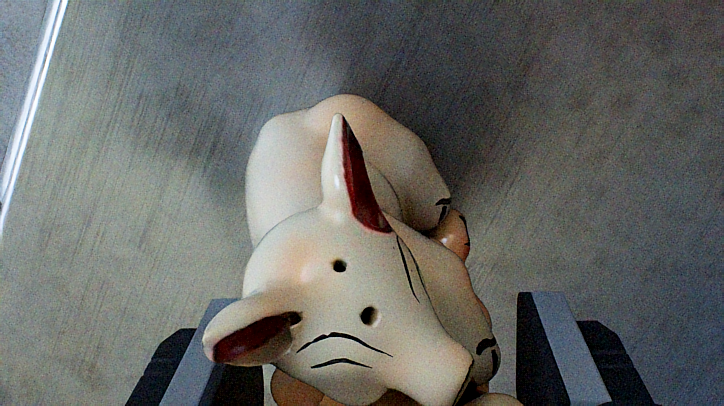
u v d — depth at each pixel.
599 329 0.133
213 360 0.109
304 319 0.111
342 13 0.158
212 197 0.172
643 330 0.192
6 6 1.033
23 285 0.178
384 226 0.122
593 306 0.189
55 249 0.175
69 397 0.191
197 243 0.176
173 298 0.182
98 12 0.156
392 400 0.132
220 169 0.170
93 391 0.190
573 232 0.181
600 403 0.106
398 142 0.157
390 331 0.113
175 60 0.160
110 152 0.167
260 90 0.163
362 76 0.164
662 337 0.193
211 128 0.166
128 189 0.170
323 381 0.117
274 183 0.145
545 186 0.176
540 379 0.120
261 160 0.155
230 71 0.162
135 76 0.161
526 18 0.161
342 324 0.111
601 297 0.188
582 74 0.166
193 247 0.177
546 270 0.184
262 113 0.165
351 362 0.113
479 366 0.139
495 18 0.160
